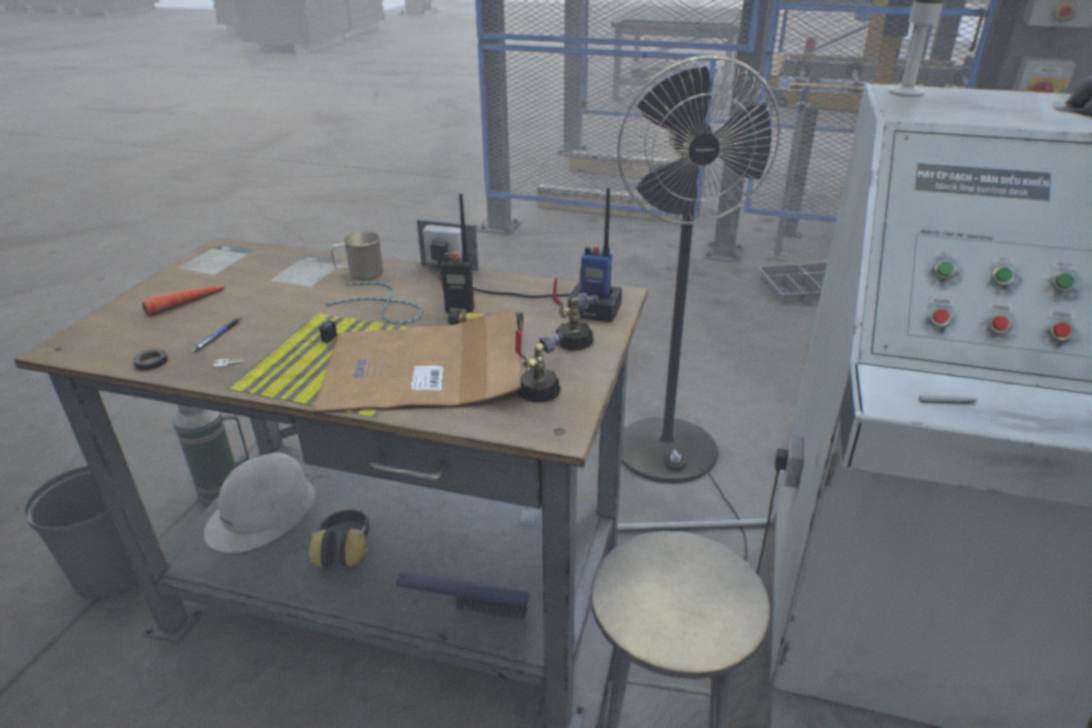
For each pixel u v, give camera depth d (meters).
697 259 3.670
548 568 1.355
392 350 1.417
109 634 1.848
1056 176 1.209
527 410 1.264
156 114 6.083
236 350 1.434
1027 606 1.331
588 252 1.493
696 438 2.442
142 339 1.471
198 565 1.791
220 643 1.824
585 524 1.898
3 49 8.588
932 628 1.416
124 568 1.928
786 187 3.400
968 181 1.234
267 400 1.293
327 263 1.761
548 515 1.285
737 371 2.826
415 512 1.938
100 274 3.570
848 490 1.306
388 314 1.550
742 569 1.229
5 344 3.027
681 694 1.701
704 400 2.668
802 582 1.444
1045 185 1.209
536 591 1.719
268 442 2.128
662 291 3.384
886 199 1.254
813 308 3.240
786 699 1.616
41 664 1.777
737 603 1.171
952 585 1.352
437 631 1.629
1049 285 1.171
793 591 1.491
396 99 6.459
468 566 1.784
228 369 1.377
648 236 3.913
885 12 2.928
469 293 1.522
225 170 4.869
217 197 4.446
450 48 8.465
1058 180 1.207
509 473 1.259
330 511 1.943
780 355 2.919
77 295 3.387
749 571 1.225
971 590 1.346
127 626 1.867
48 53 8.362
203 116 6.020
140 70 7.552
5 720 1.658
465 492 1.312
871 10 2.939
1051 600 1.311
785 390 2.718
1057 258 1.178
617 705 1.217
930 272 1.211
